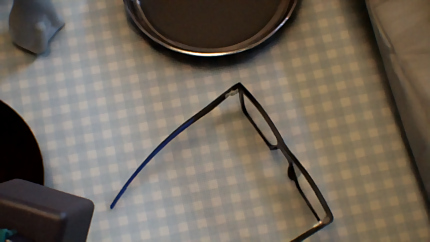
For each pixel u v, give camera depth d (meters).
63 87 0.910
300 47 0.919
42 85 0.911
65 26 0.935
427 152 0.806
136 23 0.905
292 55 0.917
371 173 0.871
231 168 0.876
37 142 0.833
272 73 0.911
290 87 0.904
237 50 0.891
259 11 0.934
